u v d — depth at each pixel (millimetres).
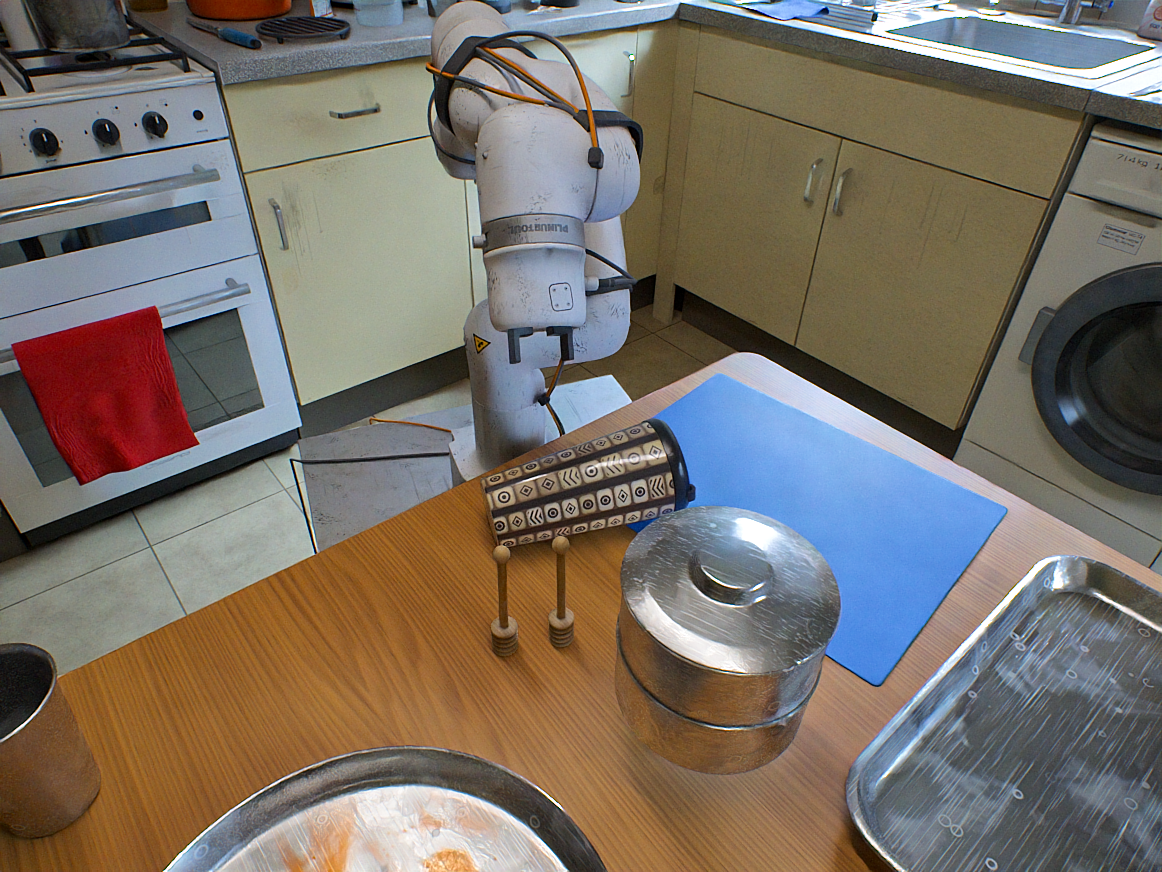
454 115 621
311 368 1820
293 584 652
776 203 1982
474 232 1924
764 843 494
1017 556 696
